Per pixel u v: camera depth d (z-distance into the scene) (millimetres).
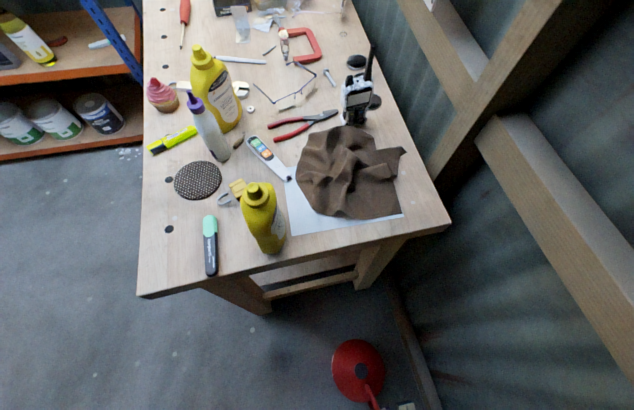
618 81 378
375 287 1400
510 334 661
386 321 1334
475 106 486
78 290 1415
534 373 626
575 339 502
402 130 713
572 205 410
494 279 678
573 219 401
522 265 582
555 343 543
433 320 1042
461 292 832
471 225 703
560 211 410
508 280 636
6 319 1367
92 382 1253
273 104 755
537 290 551
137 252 1491
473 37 565
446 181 682
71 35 1410
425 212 614
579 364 522
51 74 1322
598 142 400
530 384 634
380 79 791
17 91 1856
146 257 577
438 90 737
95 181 1677
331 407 1199
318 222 605
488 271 674
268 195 444
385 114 737
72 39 1399
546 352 574
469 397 924
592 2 348
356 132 674
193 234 597
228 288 794
